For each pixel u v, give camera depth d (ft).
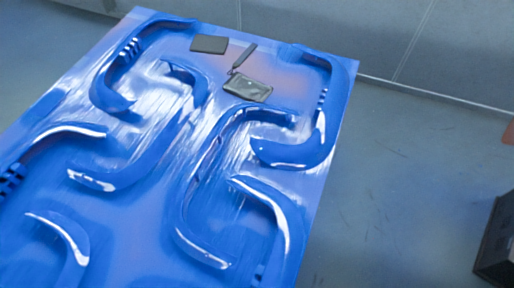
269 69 2.941
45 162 2.362
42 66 6.594
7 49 6.909
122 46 2.909
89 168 2.332
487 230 4.502
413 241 4.485
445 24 4.877
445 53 5.244
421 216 4.699
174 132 2.388
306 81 2.850
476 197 4.876
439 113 5.850
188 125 2.561
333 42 5.889
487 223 4.619
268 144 2.326
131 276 1.897
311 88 2.800
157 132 2.520
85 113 2.636
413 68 5.690
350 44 5.786
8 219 2.103
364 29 5.448
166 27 3.312
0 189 2.127
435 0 4.646
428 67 5.563
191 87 2.812
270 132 2.519
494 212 4.658
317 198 2.190
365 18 5.285
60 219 2.022
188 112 2.497
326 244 4.461
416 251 4.404
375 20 5.247
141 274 1.905
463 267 4.281
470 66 5.260
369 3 5.061
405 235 4.535
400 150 5.378
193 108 2.533
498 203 4.719
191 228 2.070
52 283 1.875
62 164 2.350
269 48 3.116
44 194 2.207
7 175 2.141
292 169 2.307
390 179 5.057
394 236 4.526
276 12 5.839
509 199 4.471
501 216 4.406
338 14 5.410
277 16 5.899
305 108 2.666
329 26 5.656
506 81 5.232
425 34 5.118
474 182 5.025
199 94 2.607
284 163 2.302
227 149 2.425
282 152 2.302
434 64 5.475
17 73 6.473
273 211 2.135
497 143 5.460
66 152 2.411
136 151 2.415
